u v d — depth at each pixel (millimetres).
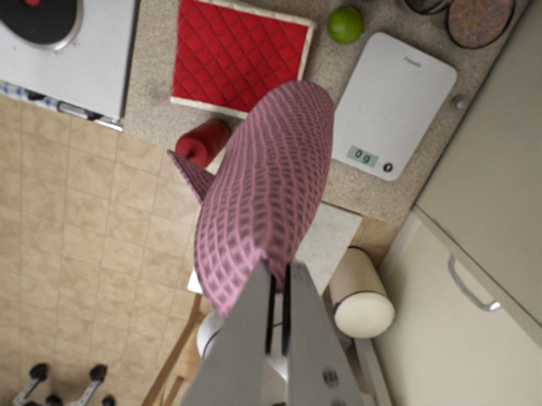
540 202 364
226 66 502
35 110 1442
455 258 520
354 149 566
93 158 1532
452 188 531
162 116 564
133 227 1686
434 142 577
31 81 542
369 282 1408
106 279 1831
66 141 1499
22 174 1571
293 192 154
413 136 555
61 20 496
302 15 497
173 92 516
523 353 841
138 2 504
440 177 575
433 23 499
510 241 386
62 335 2018
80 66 531
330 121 292
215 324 565
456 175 531
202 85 510
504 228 401
